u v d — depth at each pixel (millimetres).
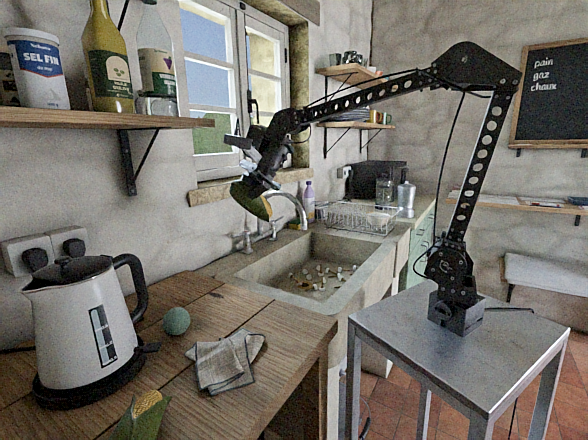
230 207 1201
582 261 1937
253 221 1345
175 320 656
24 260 618
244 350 590
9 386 547
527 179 1997
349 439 784
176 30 910
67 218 724
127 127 703
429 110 2210
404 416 1434
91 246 774
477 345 603
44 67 525
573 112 1792
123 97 625
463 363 556
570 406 1472
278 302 812
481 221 2185
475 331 646
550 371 673
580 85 1752
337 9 1784
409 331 650
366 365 1703
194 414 484
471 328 642
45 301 475
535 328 652
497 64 510
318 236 1479
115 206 824
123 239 842
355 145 2293
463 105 2091
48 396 503
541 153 1926
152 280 948
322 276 1302
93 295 505
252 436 468
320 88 1708
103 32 581
